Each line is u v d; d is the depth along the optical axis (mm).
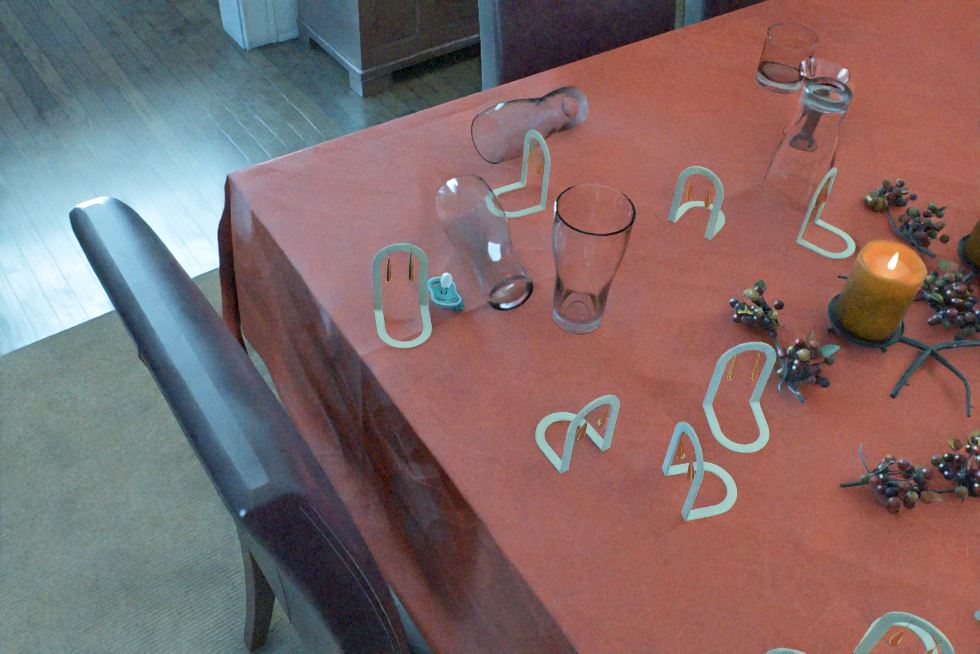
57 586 1648
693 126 1416
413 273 1076
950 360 1104
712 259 1207
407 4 2676
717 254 1214
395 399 1018
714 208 1197
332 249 1181
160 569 1682
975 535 936
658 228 1244
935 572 905
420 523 1087
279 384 1377
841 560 909
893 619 780
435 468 978
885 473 969
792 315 1143
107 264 826
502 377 1050
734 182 1324
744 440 1006
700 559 902
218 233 1342
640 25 1680
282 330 1310
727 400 1043
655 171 1332
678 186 1211
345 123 2681
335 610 833
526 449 982
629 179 1316
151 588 1656
